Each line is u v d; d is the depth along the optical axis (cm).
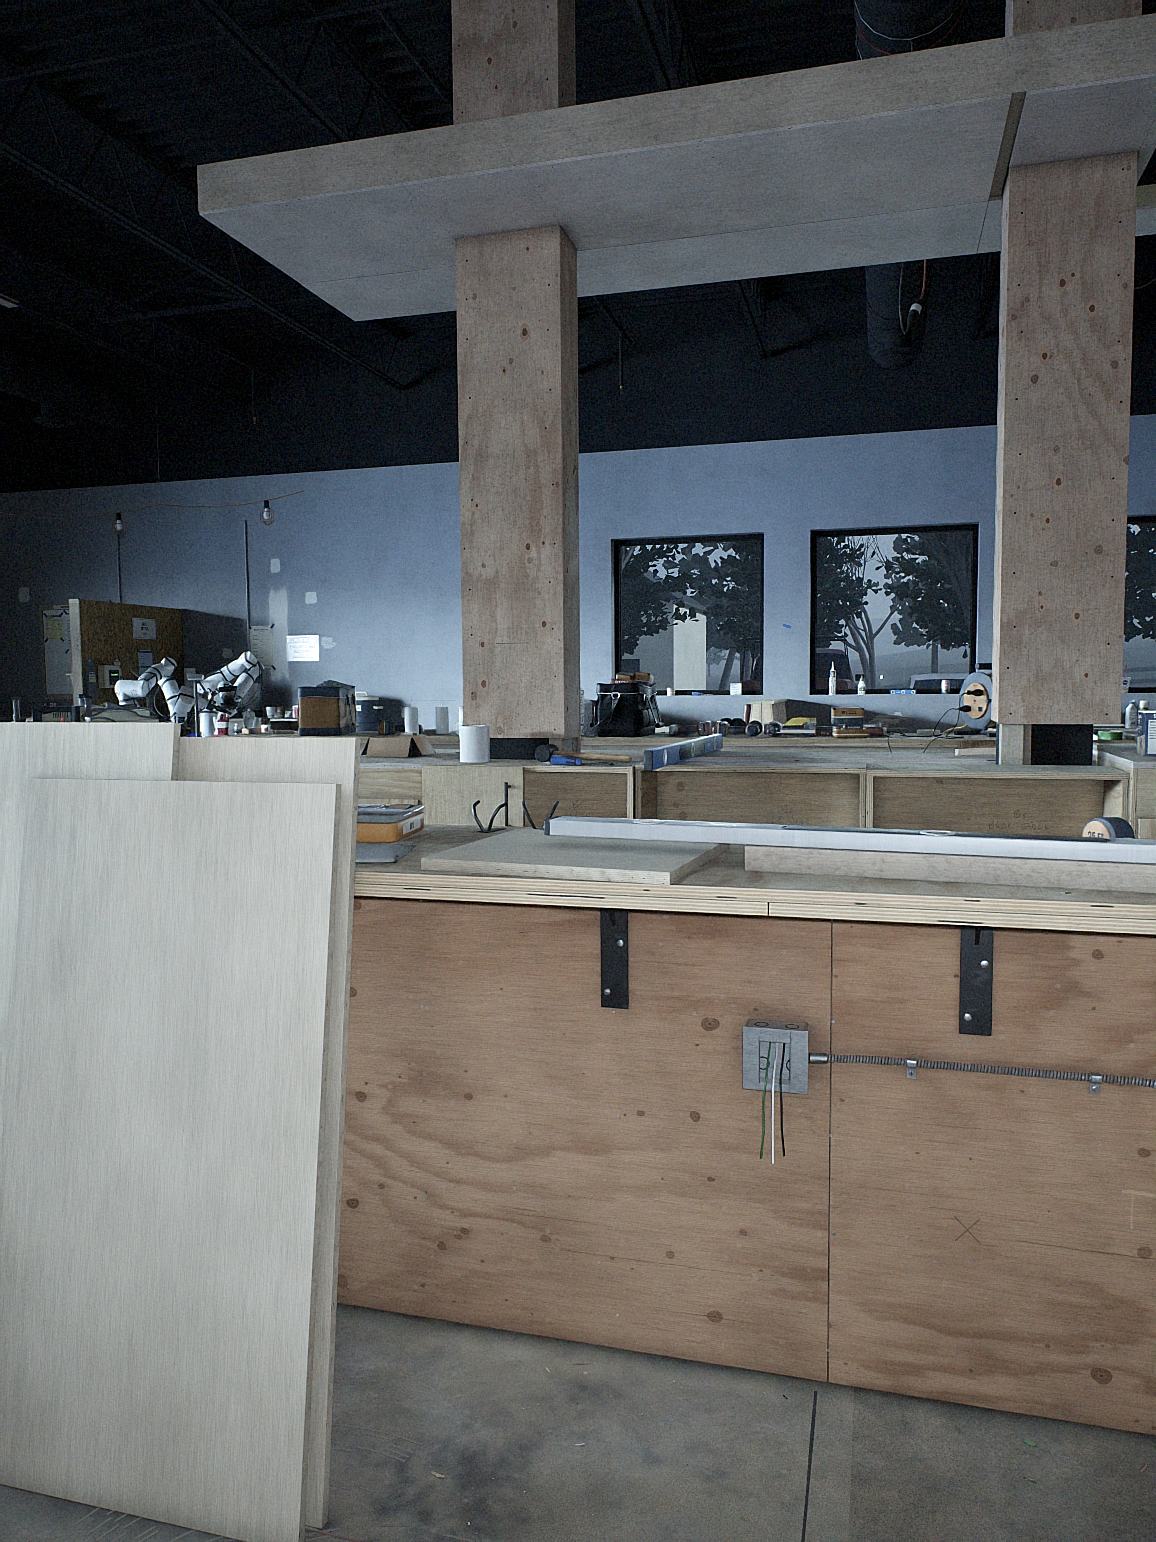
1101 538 328.2
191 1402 163.4
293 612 1111.8
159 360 1131.9
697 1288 197.9
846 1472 172.4
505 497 377.7
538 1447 178.7
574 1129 202.1
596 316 1004.3
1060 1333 181.3
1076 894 146.2
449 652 1068.8
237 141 676.0
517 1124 205.2
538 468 373.7
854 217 361.2
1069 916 141.4
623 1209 200.7
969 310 918.0
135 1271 167.7
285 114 649.0
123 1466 165.6
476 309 375.4
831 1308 191.5
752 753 402.5
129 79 607.9
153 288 924.0
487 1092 206.3
